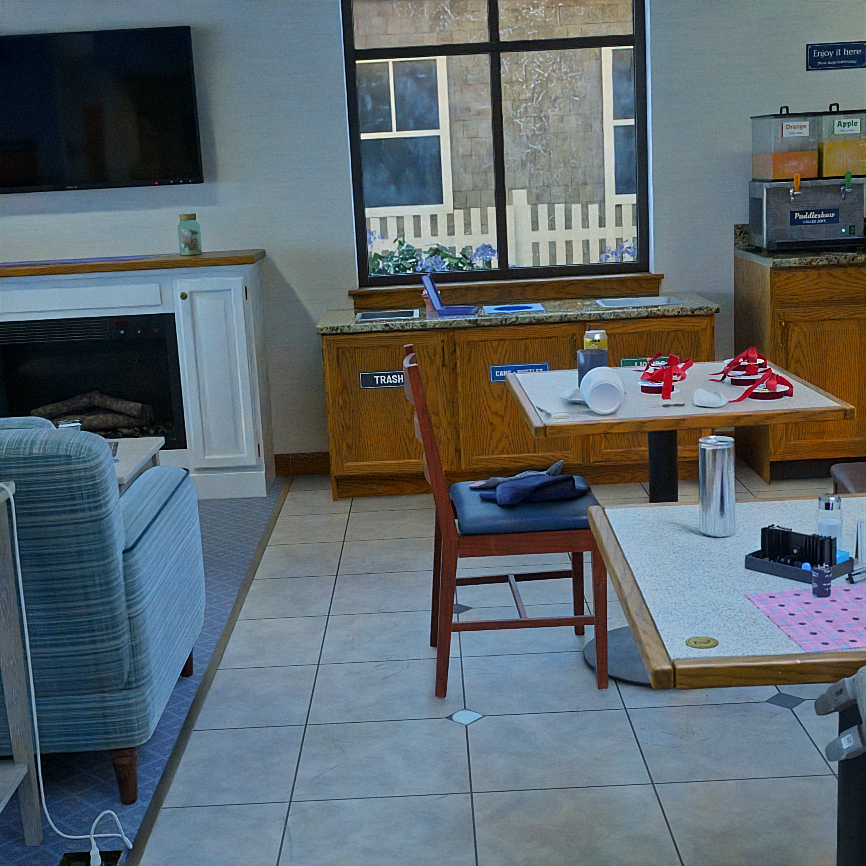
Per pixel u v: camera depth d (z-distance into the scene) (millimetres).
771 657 1615
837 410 3069
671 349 5267
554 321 5221
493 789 2899
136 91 5493
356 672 3602
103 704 2835
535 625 3362
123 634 2811
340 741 3180
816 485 5273
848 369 5198
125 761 2886
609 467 5452
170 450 5532
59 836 2795
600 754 3039
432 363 5276
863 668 1519
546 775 2951
